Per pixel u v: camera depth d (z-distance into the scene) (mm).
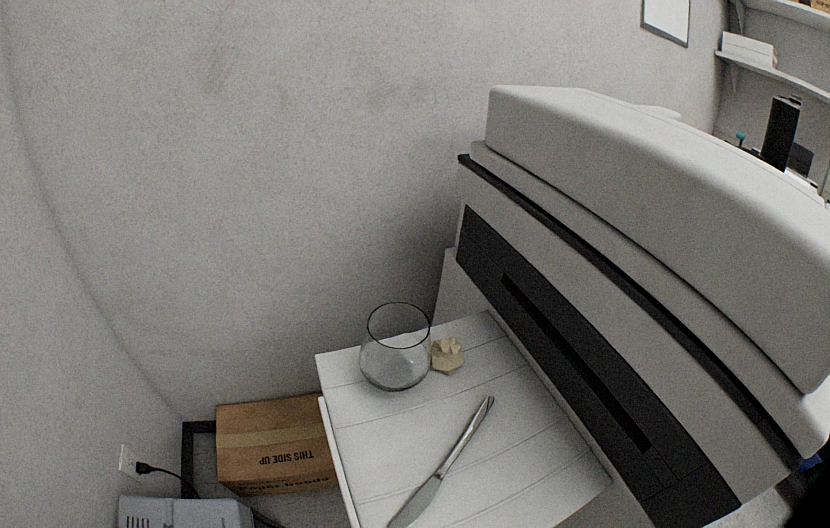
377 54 531
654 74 726
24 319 345
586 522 209
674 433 147
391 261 738
